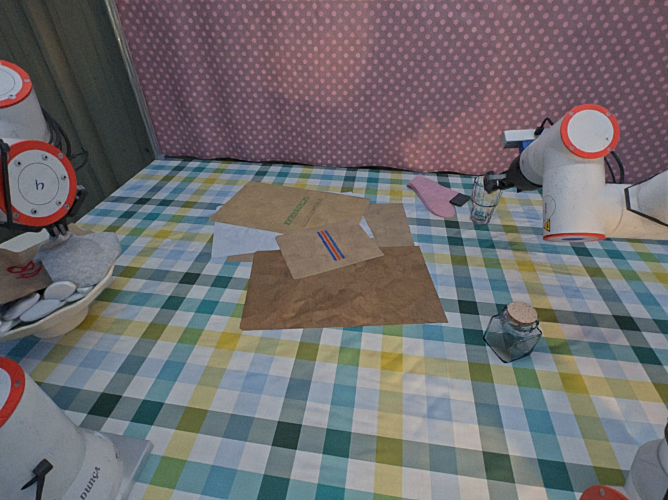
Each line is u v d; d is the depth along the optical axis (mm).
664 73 927
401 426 532
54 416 378
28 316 569
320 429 530
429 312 707
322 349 643
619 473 476
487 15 914
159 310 720
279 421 540
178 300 742
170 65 1120
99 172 1543
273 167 1234
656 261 822
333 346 648
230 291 761
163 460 497
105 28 1210
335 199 1053
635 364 608
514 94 1027
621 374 594
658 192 448
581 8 871
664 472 253
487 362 617
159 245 891
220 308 723
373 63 1039
